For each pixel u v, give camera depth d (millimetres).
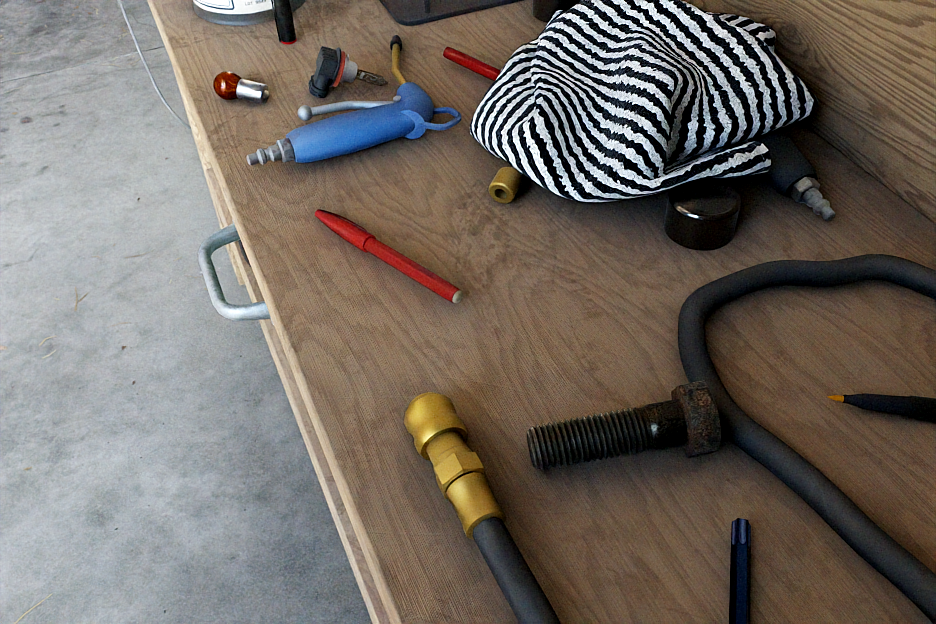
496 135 623
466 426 479
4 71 2556
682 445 450
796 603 401
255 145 678
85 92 2457
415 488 452
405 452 468
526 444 469
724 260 568
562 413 483
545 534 431
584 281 558
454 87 729
